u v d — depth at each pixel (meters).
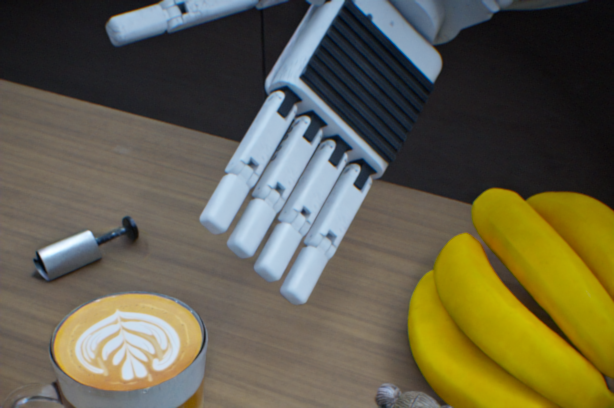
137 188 1.161
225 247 1.106
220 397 0.998
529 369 0.924
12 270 1.100
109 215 1.140
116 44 0.854
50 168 1.185
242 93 2.558
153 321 0.828
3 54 2.761
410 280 1.071
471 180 2.444
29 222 1.138
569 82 2.258
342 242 1.104
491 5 0.908
